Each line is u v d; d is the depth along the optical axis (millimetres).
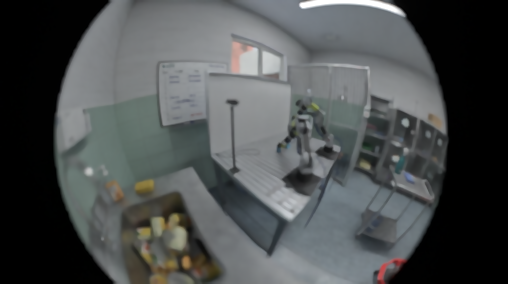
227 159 955
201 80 1104
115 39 261
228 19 998
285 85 1397
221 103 927
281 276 175
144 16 385
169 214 470
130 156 788
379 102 1527
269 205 529
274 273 188
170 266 209
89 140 208
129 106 692
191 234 438
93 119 252
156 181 519
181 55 878
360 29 762
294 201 537
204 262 287
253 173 772
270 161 916
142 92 749
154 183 501
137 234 271
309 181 625
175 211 494
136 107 747
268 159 956
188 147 1233
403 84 838
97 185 99
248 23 1181
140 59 614
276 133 1531
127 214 289
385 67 1108
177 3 530
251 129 1224
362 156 2098
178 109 1040
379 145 1680
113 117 555
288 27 1506
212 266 261
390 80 1121
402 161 489
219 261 222
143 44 563
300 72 2304
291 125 892
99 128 326
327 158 934
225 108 965
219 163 887
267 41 1492
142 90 743
